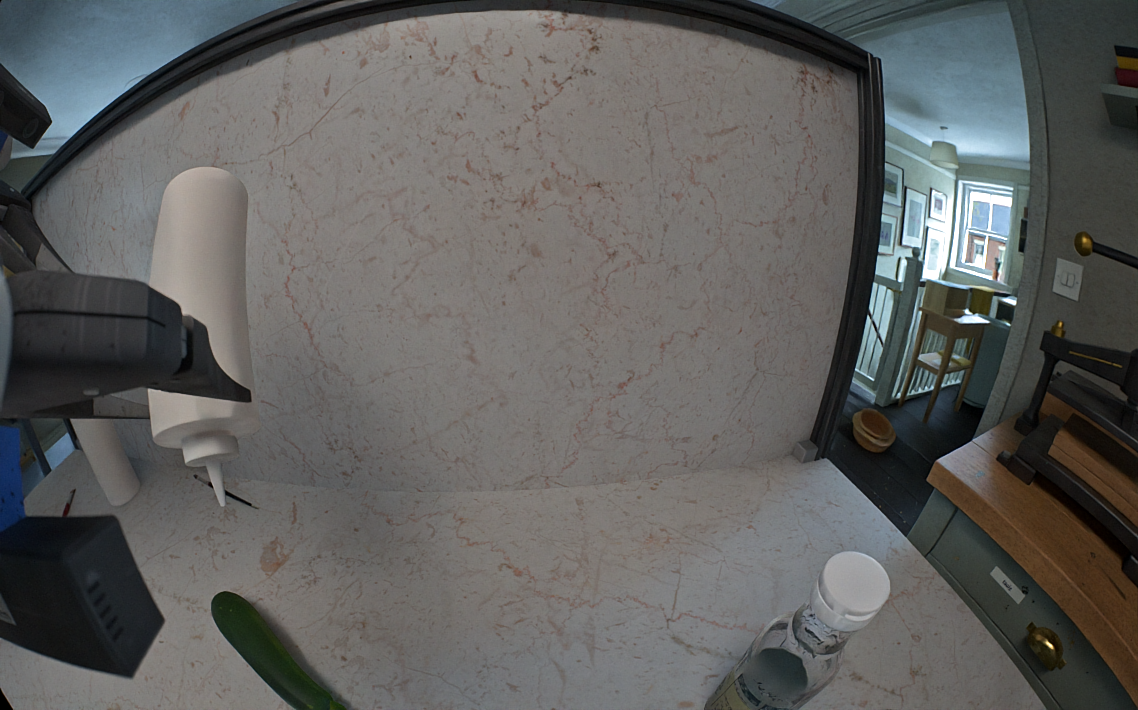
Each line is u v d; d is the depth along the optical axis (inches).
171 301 2.65
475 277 15.50
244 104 10.76
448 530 16.52
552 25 12.13
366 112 12.33
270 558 12.63
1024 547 7.80
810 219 16.51
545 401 17.94
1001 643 7.10
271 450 16.87
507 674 9.97
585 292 16.38
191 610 8.16
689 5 11.42
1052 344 11.29
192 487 15.15
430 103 12.69
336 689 7.96
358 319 15.32
